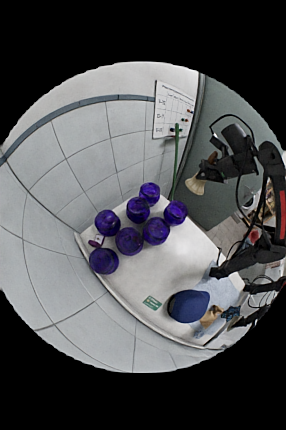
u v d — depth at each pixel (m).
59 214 0.378
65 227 0.424
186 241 0.483
